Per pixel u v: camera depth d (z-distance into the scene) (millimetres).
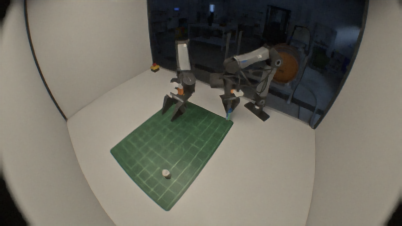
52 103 471
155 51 4425
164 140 643
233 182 486
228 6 7397
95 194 341
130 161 520
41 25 255
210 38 5290
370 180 114
